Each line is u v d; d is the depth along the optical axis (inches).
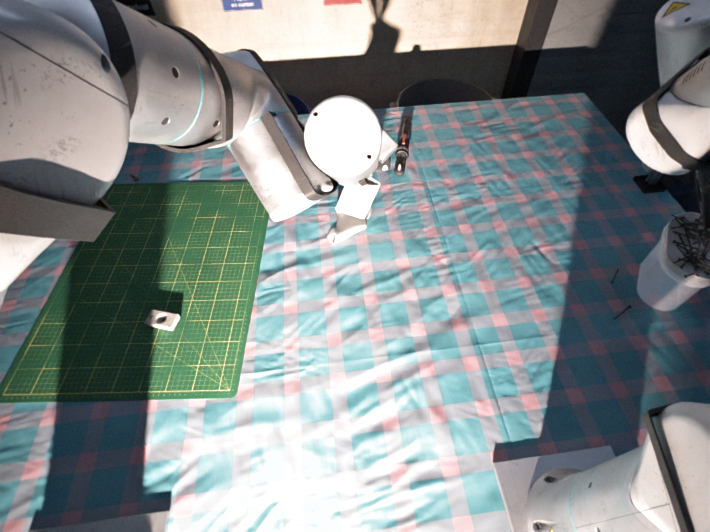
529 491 24.79
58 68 6.41
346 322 32.41
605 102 76.47
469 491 25.13
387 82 71.09
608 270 35.44
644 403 28.38
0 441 27.04
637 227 38.51
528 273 35.28
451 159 44.82
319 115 18.99
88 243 37.50
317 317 32.70
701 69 15.49
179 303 33.47
